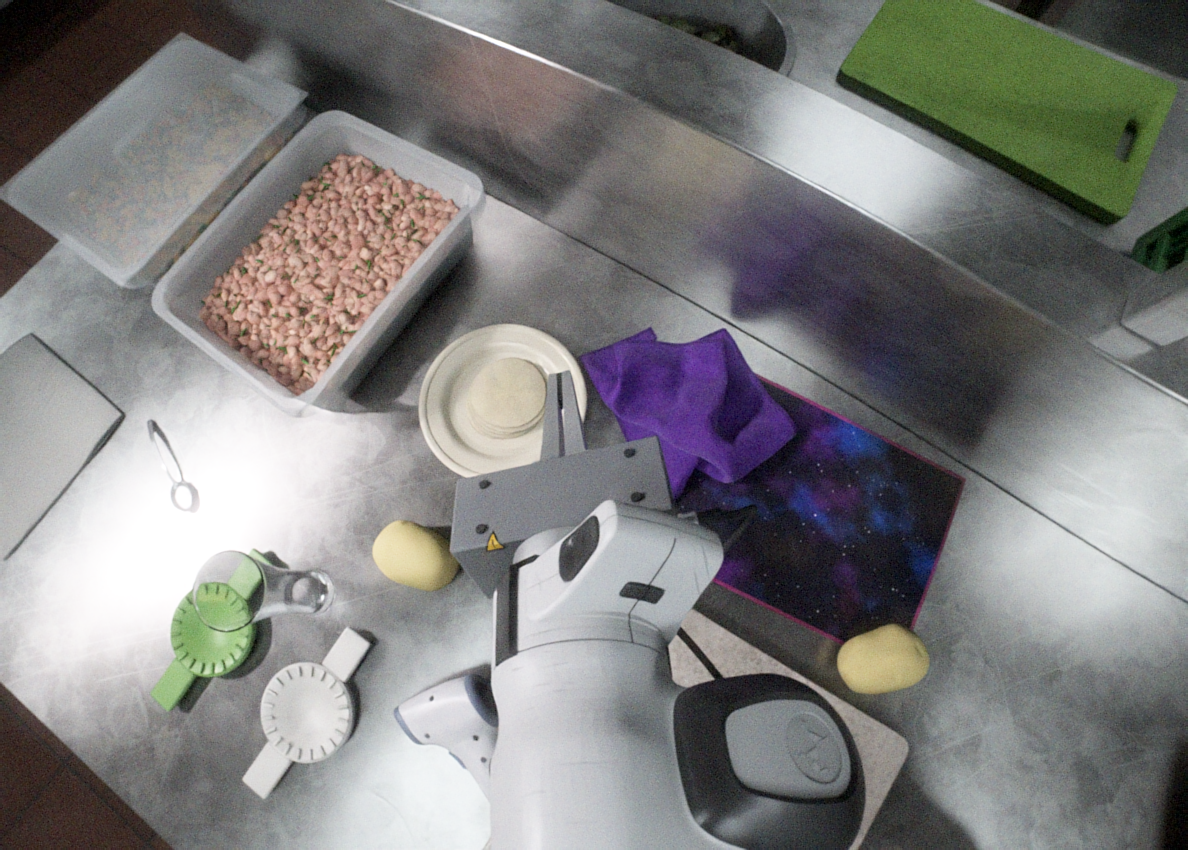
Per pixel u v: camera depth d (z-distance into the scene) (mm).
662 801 212
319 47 621
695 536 264
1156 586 570
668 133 455
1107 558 580
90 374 661
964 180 417
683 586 268
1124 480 467
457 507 343
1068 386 419
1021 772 520
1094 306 384
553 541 305
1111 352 374
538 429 625
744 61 453
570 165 572
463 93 558
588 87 457
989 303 403
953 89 753
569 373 445
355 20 538
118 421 641
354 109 714
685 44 459
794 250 492
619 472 333
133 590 584
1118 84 758
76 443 629
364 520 606
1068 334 380
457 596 583
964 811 511
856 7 831
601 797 205
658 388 631
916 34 786
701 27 777
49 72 1901
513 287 683
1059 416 454
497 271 689
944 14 801
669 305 673
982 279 391
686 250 590
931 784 520
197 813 518
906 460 614
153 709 547
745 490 608
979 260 395
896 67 765
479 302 678
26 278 706
